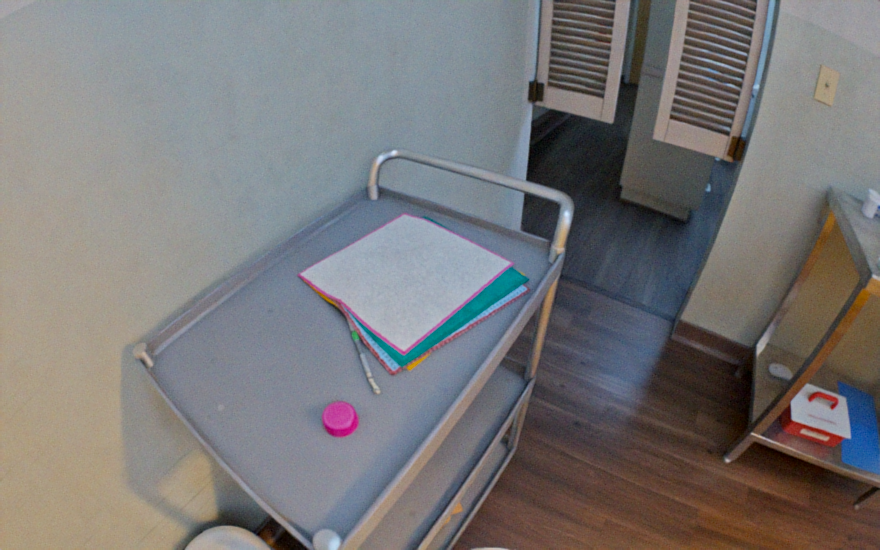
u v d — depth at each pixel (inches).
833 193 33.57
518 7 45.22
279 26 21.37
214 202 22.67
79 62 12.25
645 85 76.17
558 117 137.51
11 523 11.91
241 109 21.81
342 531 13.56
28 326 13.66
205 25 17.31
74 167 14.16
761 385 44.14
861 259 24.49
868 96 26.80
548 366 58.75
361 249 26.80
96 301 17.35
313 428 17.13
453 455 29.28
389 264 25.57
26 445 13.78
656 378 55.95
